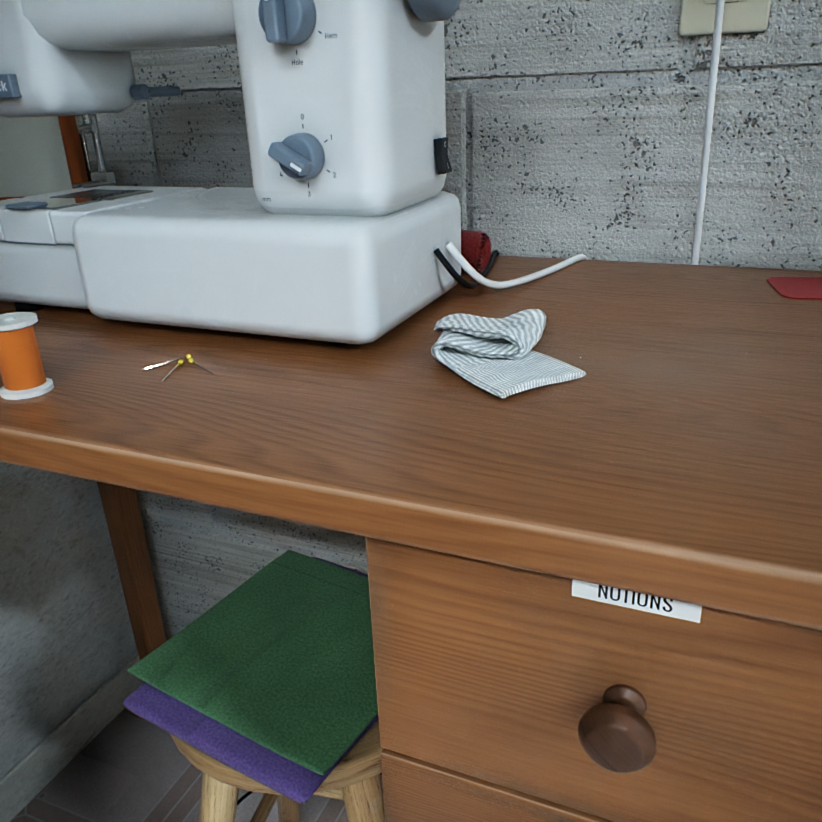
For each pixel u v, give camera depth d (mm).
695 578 280
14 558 1003
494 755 405
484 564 359
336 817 1030
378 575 389
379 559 384
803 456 343
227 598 720
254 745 565
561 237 762
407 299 522
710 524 294
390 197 483
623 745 327
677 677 341
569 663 362
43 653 1068
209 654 647
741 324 528
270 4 422
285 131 477
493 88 736
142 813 1047
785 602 270
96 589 1147
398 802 452
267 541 1099
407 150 491
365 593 718
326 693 601
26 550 1019
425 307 599
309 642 657
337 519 338
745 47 640
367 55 443
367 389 439
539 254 777
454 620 380
